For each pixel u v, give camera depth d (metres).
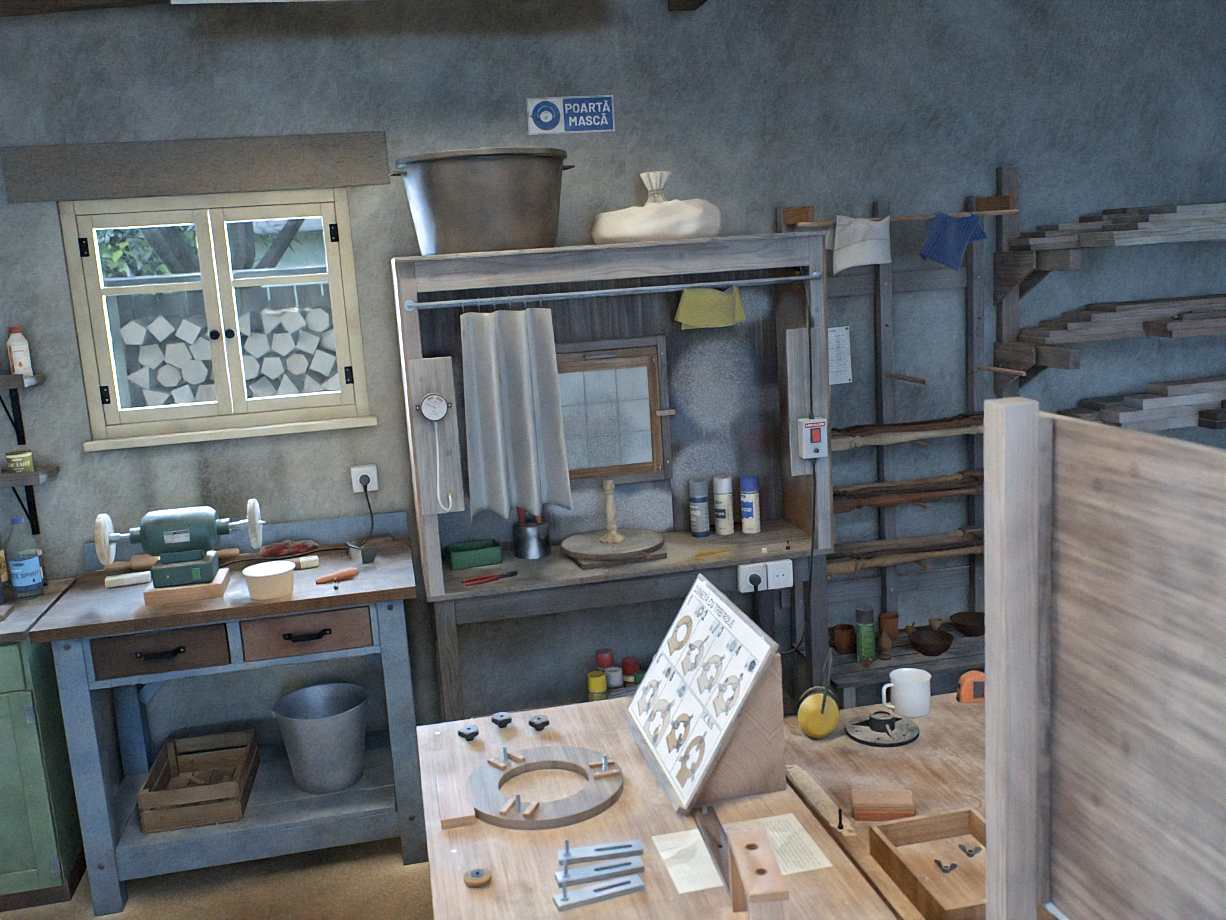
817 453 3.464
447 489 3.294
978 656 3.949
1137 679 1.191
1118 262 4.313
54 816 3.295
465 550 3.716
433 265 3.184
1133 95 4.214
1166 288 4.373
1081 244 4.037
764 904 1.380
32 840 3.271
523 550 3.684
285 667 3.906
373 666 3.969
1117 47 4.169
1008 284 4.118
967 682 2.439
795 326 3.700
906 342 4.186
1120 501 1.190
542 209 3.332
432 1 3.653
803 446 3.453
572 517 3.838
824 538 3.569
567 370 3.719
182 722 3.863
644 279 3.757
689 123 3.889
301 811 3.427
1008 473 1.294
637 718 2.177
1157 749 1.170
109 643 3.169
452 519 3.754
